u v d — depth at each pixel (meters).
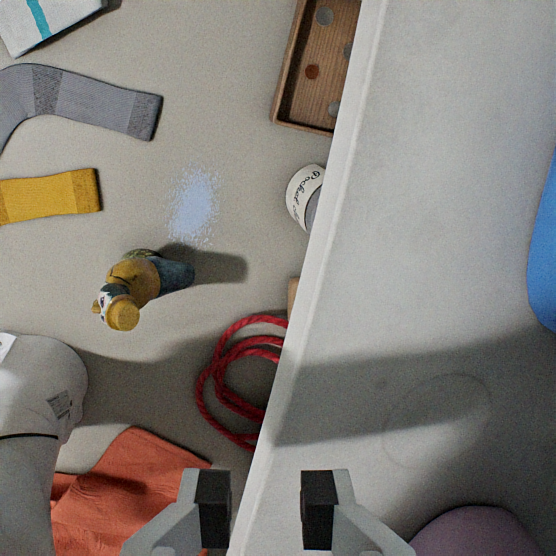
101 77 0.574
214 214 0.643
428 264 0.167
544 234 0.157
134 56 0.570
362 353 0.176
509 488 0.211
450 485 0.205
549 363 0.188
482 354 0.182
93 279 0.655
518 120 0.153
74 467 0.757
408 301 0.171
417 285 0.169
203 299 0.681
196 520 0.128
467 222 0.163
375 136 0.150
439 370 0.182
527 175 0.160
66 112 0.578
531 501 0.216
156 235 0.644
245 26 0.571
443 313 0.174
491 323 0.178
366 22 0.148
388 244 0.162
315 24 0.574
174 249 0.653
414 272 0.167
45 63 0.561
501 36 0.143
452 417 0.191
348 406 0.183
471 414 0.192
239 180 0.632
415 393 0.185
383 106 0.147
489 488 0.209
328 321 0.170
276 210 0.650
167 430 0.749
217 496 0.131
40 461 0.499
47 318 0.667
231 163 0.624
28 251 0.633
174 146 0.610
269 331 0.708
